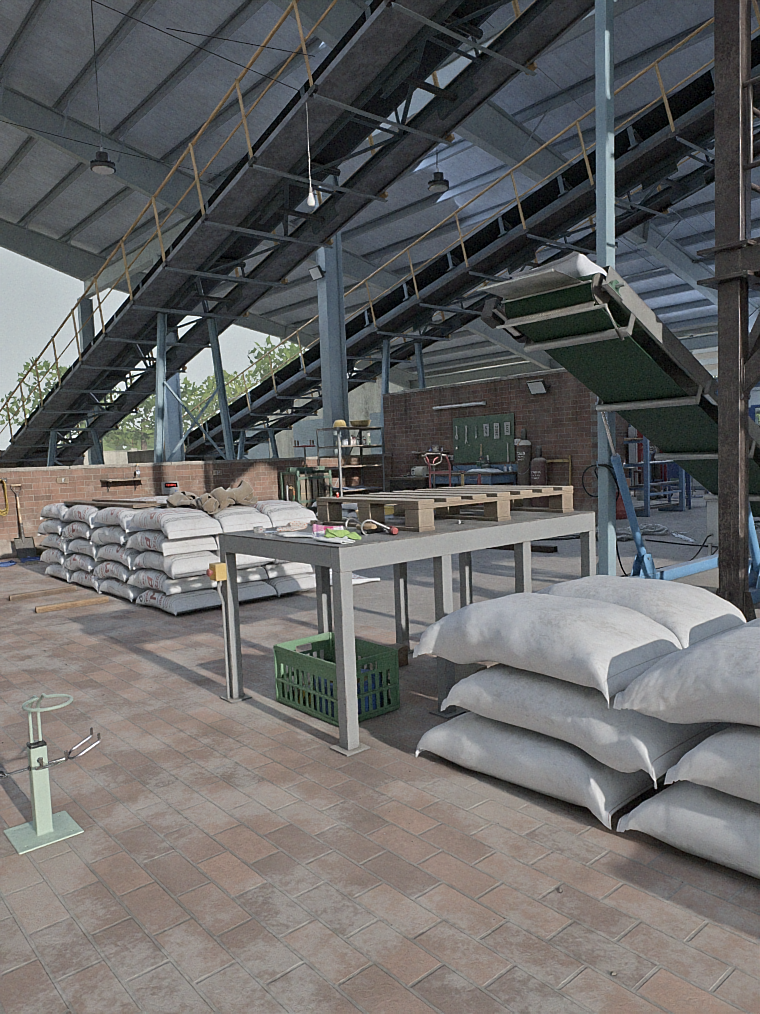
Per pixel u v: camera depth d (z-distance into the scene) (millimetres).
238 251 11375
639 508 12514
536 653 2451
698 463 6194
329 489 12945
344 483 13935
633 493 18704
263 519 6307
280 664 3628
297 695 3536
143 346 14238
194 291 11294
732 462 4429
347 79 7783
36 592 6976
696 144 10215
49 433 17269
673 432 5748
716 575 6687
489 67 8045
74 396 15474
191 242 10370
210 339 12805
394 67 7611
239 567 6178
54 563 8202
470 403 12889
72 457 19657
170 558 5864
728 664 1990
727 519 4480
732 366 4382
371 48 7415
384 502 3534
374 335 15279
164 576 5976
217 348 12867
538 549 8673
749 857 1969
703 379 5092
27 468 10265
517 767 2547
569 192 11826
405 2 6925
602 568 6212
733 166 4275
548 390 11704
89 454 24358
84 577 7334
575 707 2378
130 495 11249
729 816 2025
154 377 15323
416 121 8665
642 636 2484
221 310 12772
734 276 4249
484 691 2641
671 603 2739
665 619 2668
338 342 14369
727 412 4427
